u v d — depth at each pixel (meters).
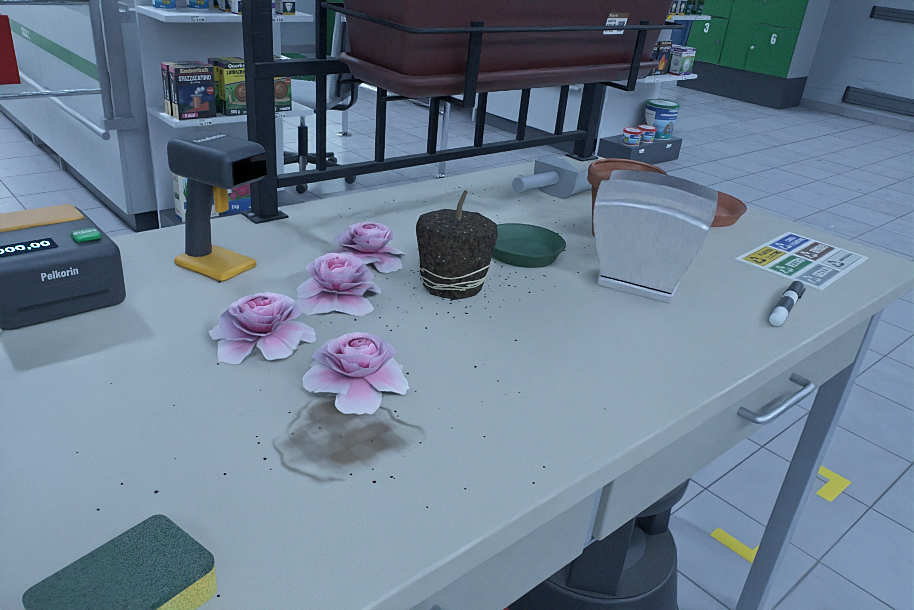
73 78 3.014
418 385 0.718
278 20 2.634
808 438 1.280
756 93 6.909
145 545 0.469
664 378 0.769
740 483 1.902
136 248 0.946
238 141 0.841
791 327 0.902
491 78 0.986
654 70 4.389
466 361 0.766
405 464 0.611
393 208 1.162
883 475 1.983
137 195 2.908
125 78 2.692
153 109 2.662
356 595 0.487
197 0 2.544
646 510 1.191
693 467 0.879
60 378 0.678
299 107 2.884
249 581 0.490
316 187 3.714
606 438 0.666
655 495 0.833
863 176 4.850
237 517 0.541
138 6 2.525
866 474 1.980
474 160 4.403
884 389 2.393
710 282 1.006
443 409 0.685
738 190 4.309
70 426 0.618
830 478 1.950
